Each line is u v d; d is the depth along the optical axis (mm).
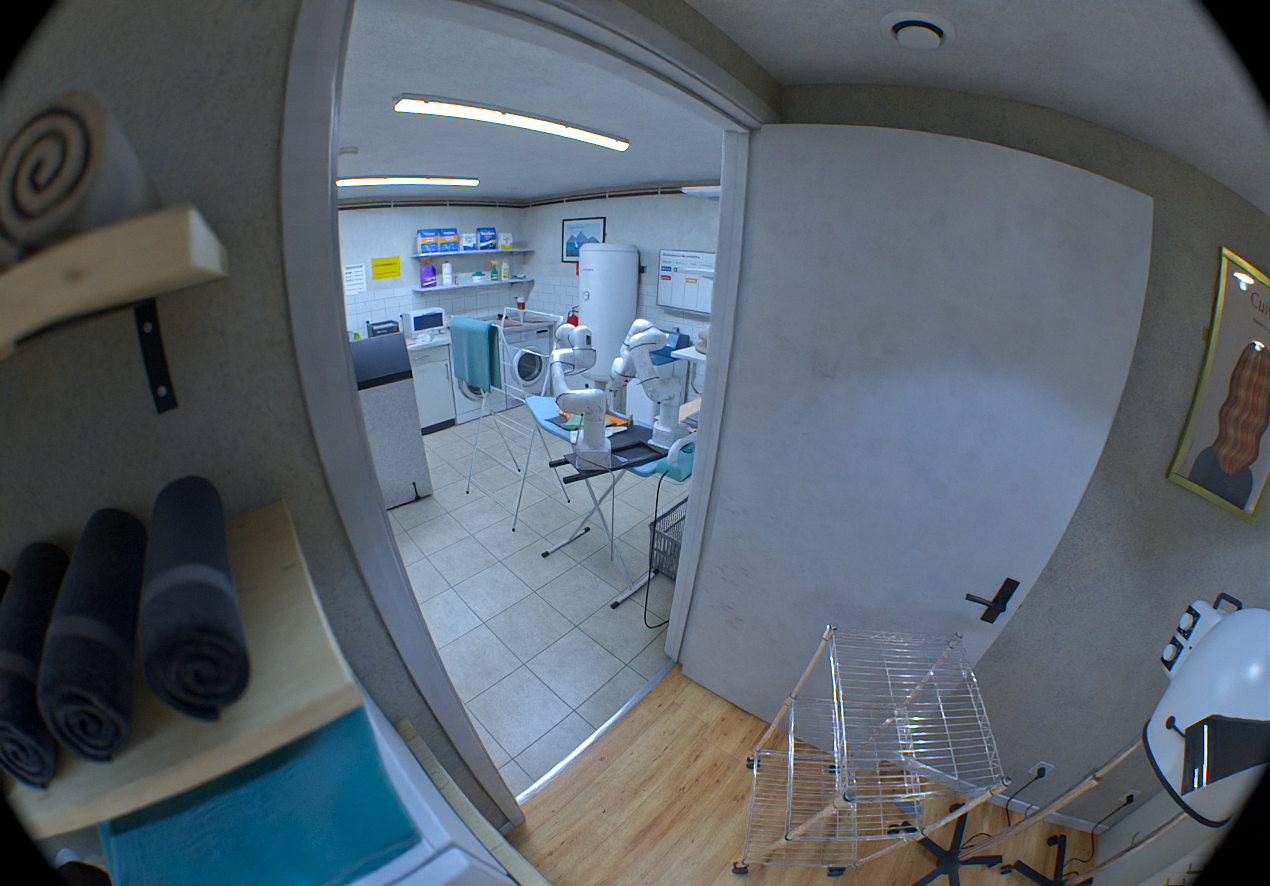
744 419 1107
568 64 957
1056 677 684
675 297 3330
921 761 1063
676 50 520
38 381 103
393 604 479
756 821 1029
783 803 1081
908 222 683
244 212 236
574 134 1617
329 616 418
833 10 431
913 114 647
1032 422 622
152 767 79
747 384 1068
